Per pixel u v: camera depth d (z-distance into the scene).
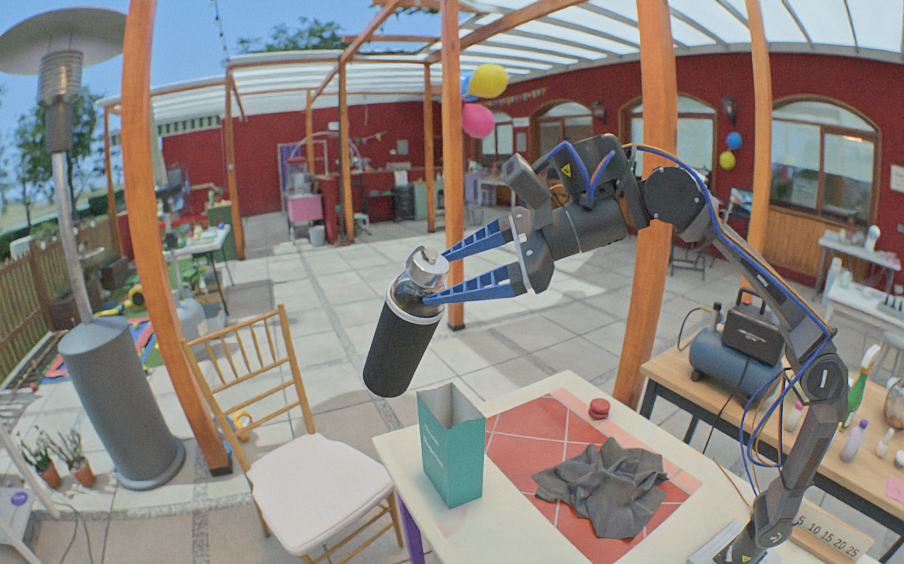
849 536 0.264
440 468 0.609
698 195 0.296
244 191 9.992
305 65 5.298
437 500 0.636
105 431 1.101
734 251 0.298
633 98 5.700
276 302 3.620
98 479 1.162
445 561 0.502
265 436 1.754
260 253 5.674
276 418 1.909
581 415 0.859
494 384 2.265
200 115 5.115
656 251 1.265
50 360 2.112
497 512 0.602
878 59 1.717
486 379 2.322
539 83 7.736
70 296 2.919
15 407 1.379
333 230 5.906
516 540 0.537
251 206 10.219
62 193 0.937
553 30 4.558
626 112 6.041
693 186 0.296
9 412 1.300
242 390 2.143
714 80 4.219
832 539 0.297
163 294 1.157
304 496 0.926
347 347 2.740
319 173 10.932
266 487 0.941
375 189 7.685
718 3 2.408
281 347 2.720
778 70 3.220
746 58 3.603
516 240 0.409
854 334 2.230
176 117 4.905
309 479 0.994
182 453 1.480
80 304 1.079
